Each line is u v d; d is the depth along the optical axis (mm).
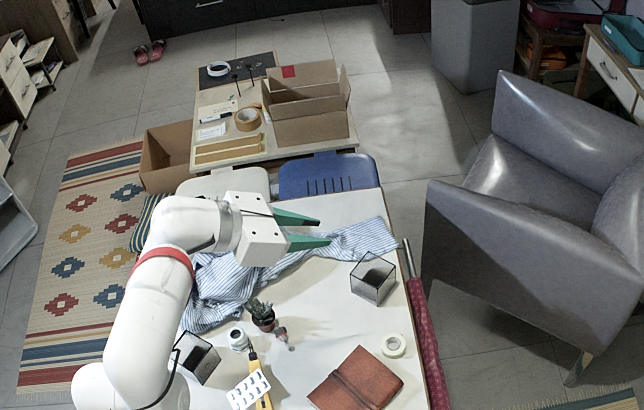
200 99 2206
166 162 2705
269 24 3343
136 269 672
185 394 685
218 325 1280
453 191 1405
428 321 1298
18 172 2946
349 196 1425
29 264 2515
